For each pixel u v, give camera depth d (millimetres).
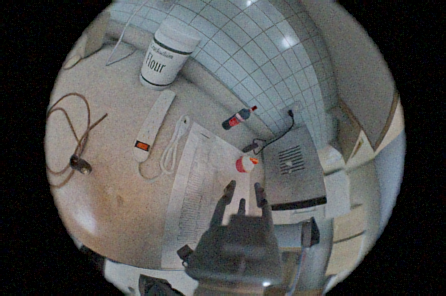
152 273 313
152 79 216
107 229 70
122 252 63
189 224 200
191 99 354
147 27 165
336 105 349
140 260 79
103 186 104
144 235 122
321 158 829
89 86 94
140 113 210
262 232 59
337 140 545
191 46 181
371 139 127
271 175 479
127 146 169
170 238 155
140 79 218
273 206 392
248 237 55
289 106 439
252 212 366
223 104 471
